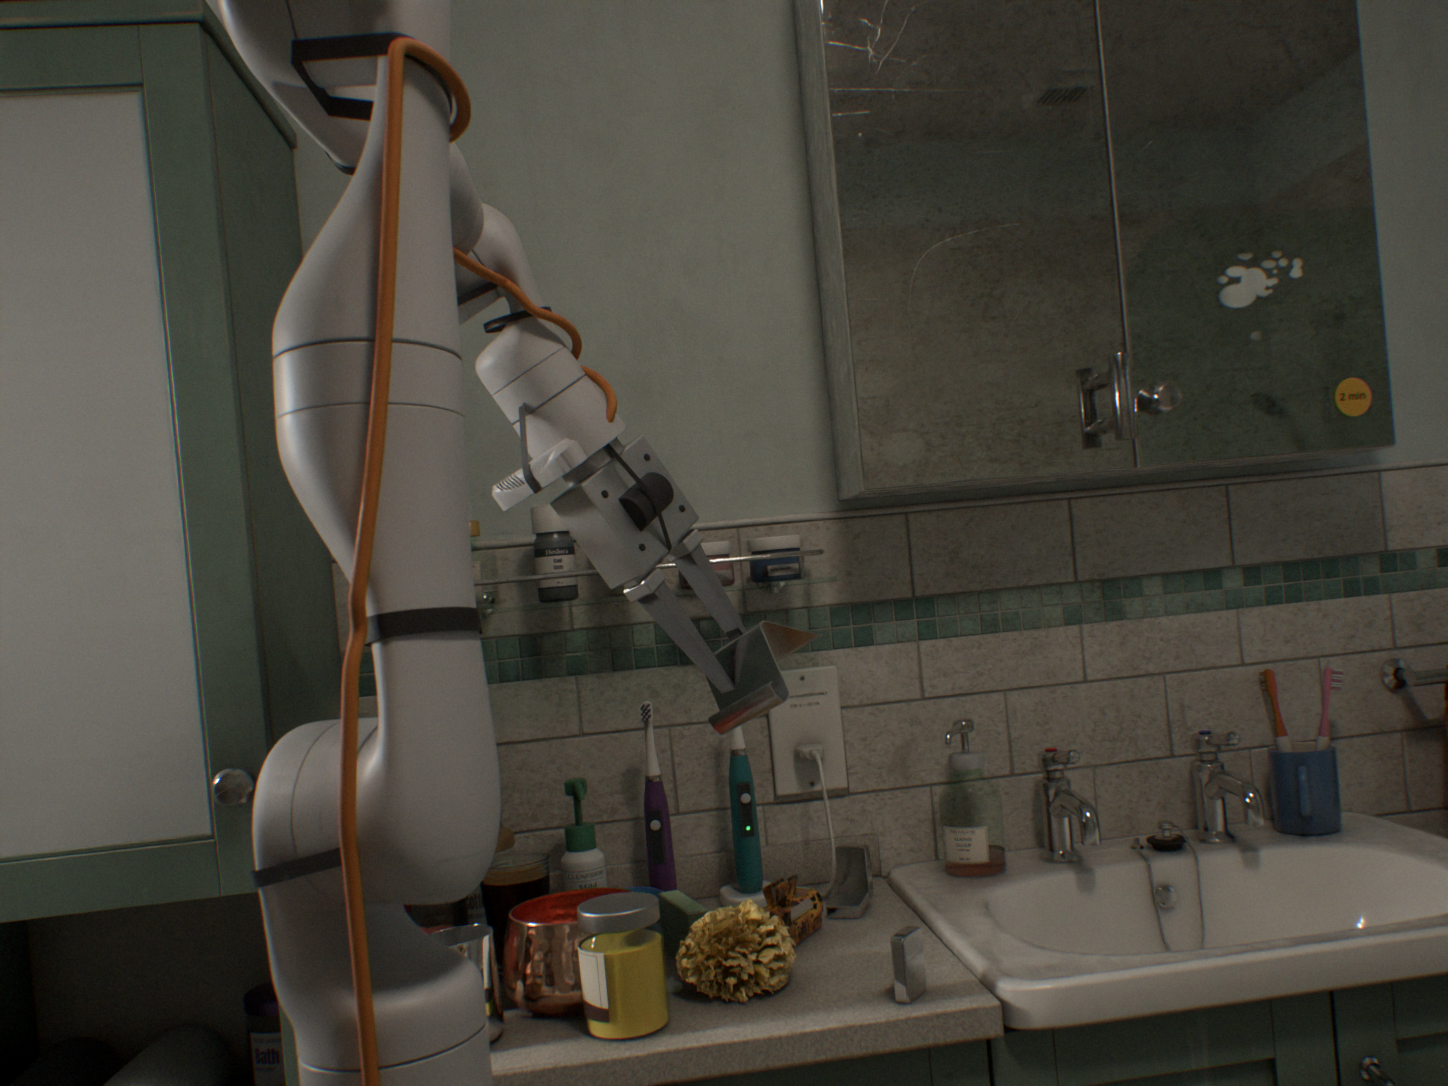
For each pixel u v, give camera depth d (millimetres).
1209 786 1466
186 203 1083
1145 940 1411
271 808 598
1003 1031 1038
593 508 954
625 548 961
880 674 1495
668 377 1473
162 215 1081
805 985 1120
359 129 739
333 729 618
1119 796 1530
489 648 1438
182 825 1089
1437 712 1582
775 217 1489
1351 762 1568
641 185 1470
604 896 1081
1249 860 1433
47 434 1076
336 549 599
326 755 600
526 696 1443
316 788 591
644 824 1459
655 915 1045
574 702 1450
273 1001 1295
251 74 1226
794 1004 1075
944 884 1401
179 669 1089
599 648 1454
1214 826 1477
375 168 609
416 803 580
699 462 1477
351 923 574
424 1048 594
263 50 627
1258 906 1428
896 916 1309
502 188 1450
